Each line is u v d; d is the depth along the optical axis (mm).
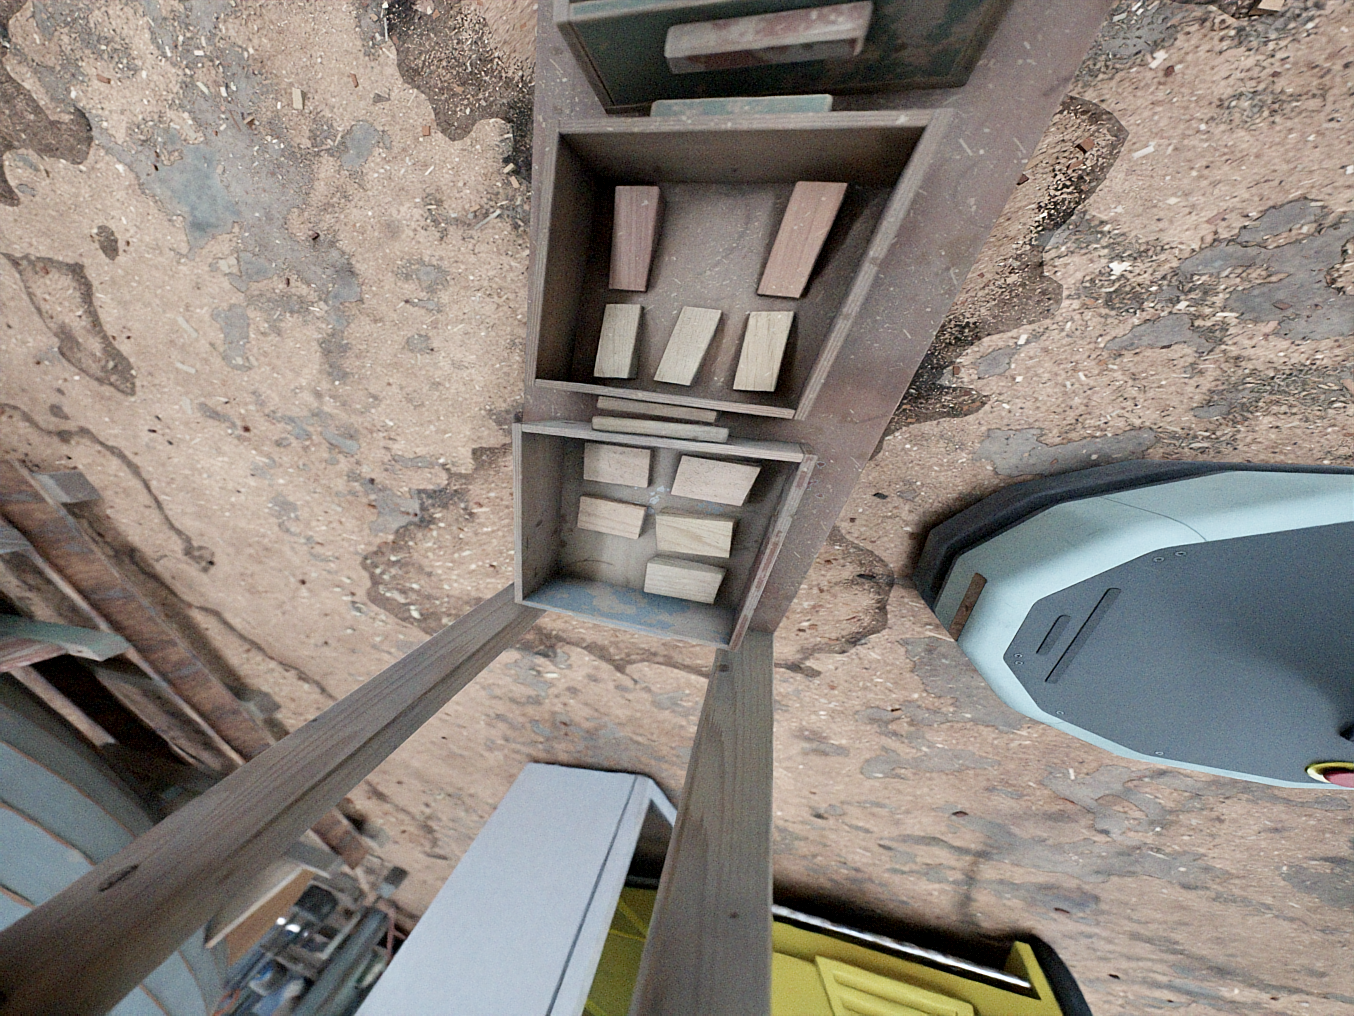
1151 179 393
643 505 496
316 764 316
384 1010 748
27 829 1127
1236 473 364
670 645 877
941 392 523
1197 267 412
